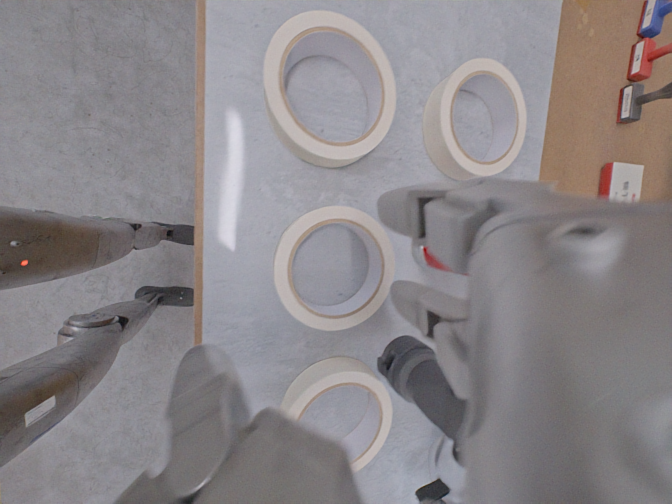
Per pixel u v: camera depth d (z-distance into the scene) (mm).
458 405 165
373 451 218
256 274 196
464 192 75
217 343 193
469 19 230
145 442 909
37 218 284
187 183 862
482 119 247
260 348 204
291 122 168
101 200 794
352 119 207
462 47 231
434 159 230
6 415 282
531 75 260
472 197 68
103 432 865
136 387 881
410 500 272
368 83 197
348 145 182
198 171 178
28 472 812
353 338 229
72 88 744
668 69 333
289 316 208
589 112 295
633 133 325
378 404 215
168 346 898
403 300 134
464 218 66
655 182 352
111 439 875
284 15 183
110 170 793
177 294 855
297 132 170
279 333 207
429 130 218
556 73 272
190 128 847
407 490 269
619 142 318
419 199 102
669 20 322
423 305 120
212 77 173
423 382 189
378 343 238
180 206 863
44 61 719
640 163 336
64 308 795
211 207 181
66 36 728
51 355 386
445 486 219
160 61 802
